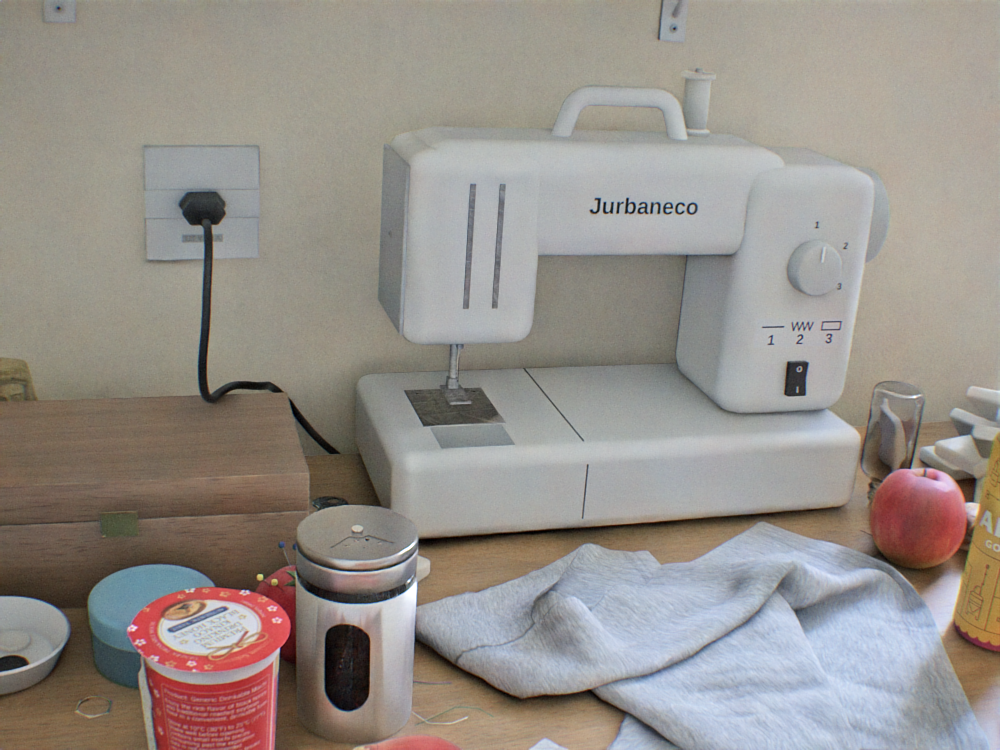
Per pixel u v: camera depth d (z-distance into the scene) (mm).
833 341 911
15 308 893
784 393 912
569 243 840
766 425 913
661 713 661
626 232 846
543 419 896
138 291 915
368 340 979
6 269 881
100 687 668
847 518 934
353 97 907
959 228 1094
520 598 767
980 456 1001
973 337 1142
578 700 692
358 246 949
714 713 663
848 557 859
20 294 891
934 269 1102
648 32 950
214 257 914
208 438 787
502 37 921
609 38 944
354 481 939
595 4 931
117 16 841
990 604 753
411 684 658
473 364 1011
